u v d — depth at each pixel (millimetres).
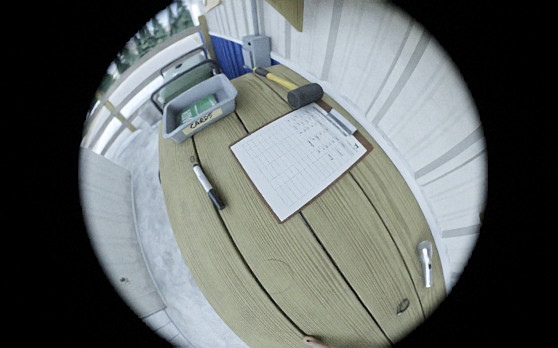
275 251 243
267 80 438
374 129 325
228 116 370
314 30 269
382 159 314
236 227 260
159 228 1045
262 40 431
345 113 372
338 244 245
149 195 1179
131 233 890
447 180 172
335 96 386
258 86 423
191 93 370
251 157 313
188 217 265
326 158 310
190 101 391
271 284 217
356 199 278
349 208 271
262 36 427
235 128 351
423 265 182
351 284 209
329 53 296
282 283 218
